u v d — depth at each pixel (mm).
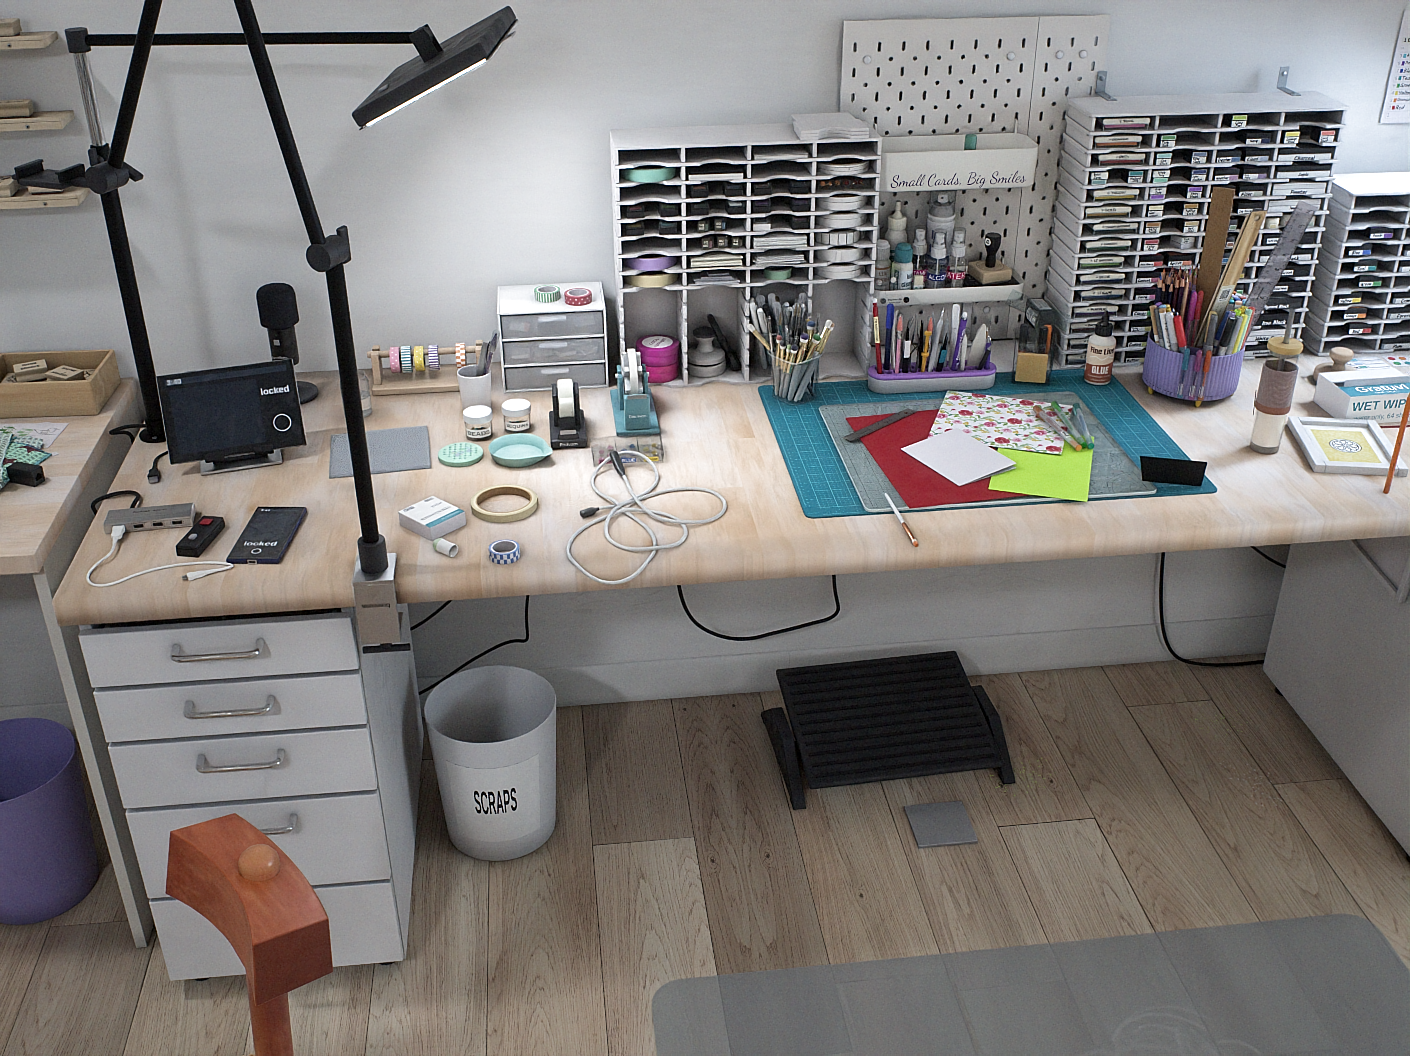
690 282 2325
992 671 2961
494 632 2780
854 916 2366
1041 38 2321
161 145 2262
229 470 2140
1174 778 2669
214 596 1852
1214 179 2327
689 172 2237
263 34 1947
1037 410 2276
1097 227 2346
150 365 2191
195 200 2310
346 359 1728
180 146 2266
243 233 2346
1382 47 2419
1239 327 2261
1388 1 2381
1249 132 2304
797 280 2339
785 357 2297
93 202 2292
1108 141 2279
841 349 2521
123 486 2103
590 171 2364
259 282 2389
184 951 2164
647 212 2284
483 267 2422
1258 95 2360
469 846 2479
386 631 1892
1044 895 2407
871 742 2653
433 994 2224
